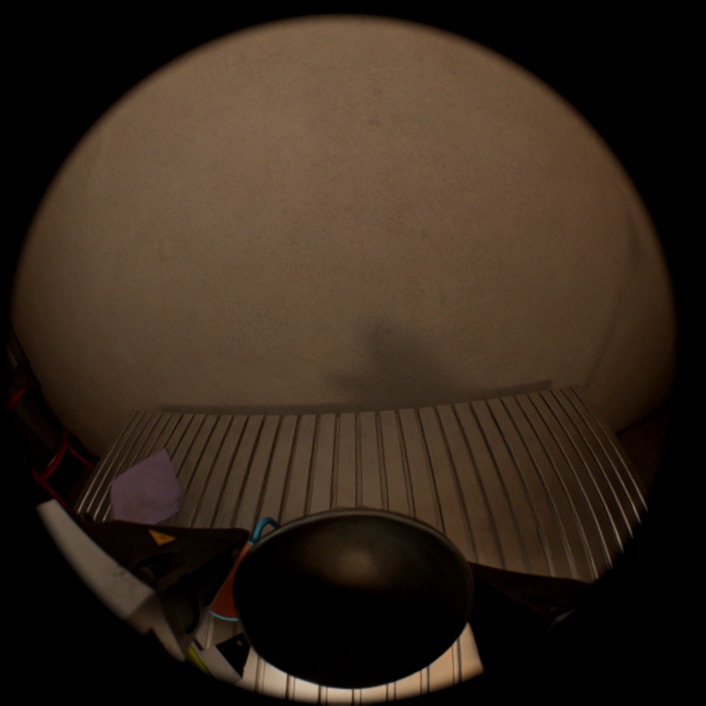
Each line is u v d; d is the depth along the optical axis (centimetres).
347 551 10.9
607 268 38.1
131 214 36.1
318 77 23.6
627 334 48.9
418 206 38.4
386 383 62.5
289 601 7.5
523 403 43.7
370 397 65.5
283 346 56.8
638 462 64.2
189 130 27.5
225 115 27.0
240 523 30.9
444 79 21.9
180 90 20.9
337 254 44.5
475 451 37.3
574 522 20.6
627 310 43.7
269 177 35.6
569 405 39.7
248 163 33.7
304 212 39.8
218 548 5.7
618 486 20.6
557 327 50.6
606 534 15.6
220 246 43.0
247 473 39.9
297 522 6.5
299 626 6.3
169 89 19.9
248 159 33.2
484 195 35.4
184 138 28.4
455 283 46.7
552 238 37.7
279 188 37.0
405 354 57.3
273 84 24.0
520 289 46.0
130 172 30.0
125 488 33.3
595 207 30.0
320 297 49.8
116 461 39.3
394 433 43.7
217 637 14.7
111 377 65.9
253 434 46.6
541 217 35.6
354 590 9.5
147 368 62.3
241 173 34.7
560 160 26.4
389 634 6.0
